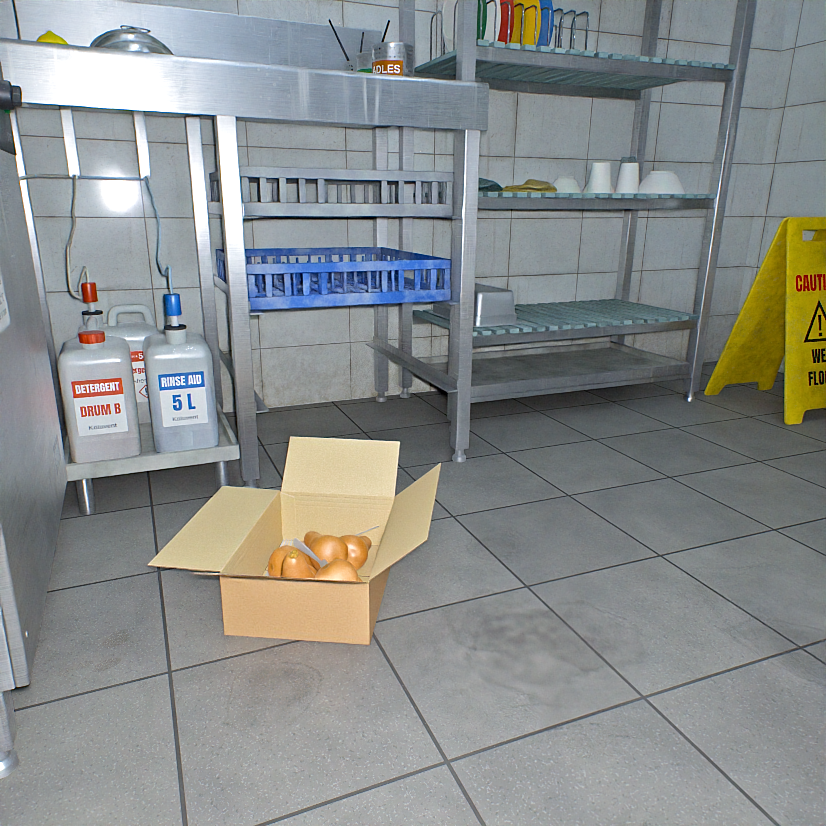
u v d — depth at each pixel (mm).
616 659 1015
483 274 2393
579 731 878
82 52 1191
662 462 1787
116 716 898
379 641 1050
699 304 2243
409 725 884
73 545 1335
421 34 2085
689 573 1253
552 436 1977
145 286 1979
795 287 2090
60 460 1237
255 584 1027
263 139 1992
